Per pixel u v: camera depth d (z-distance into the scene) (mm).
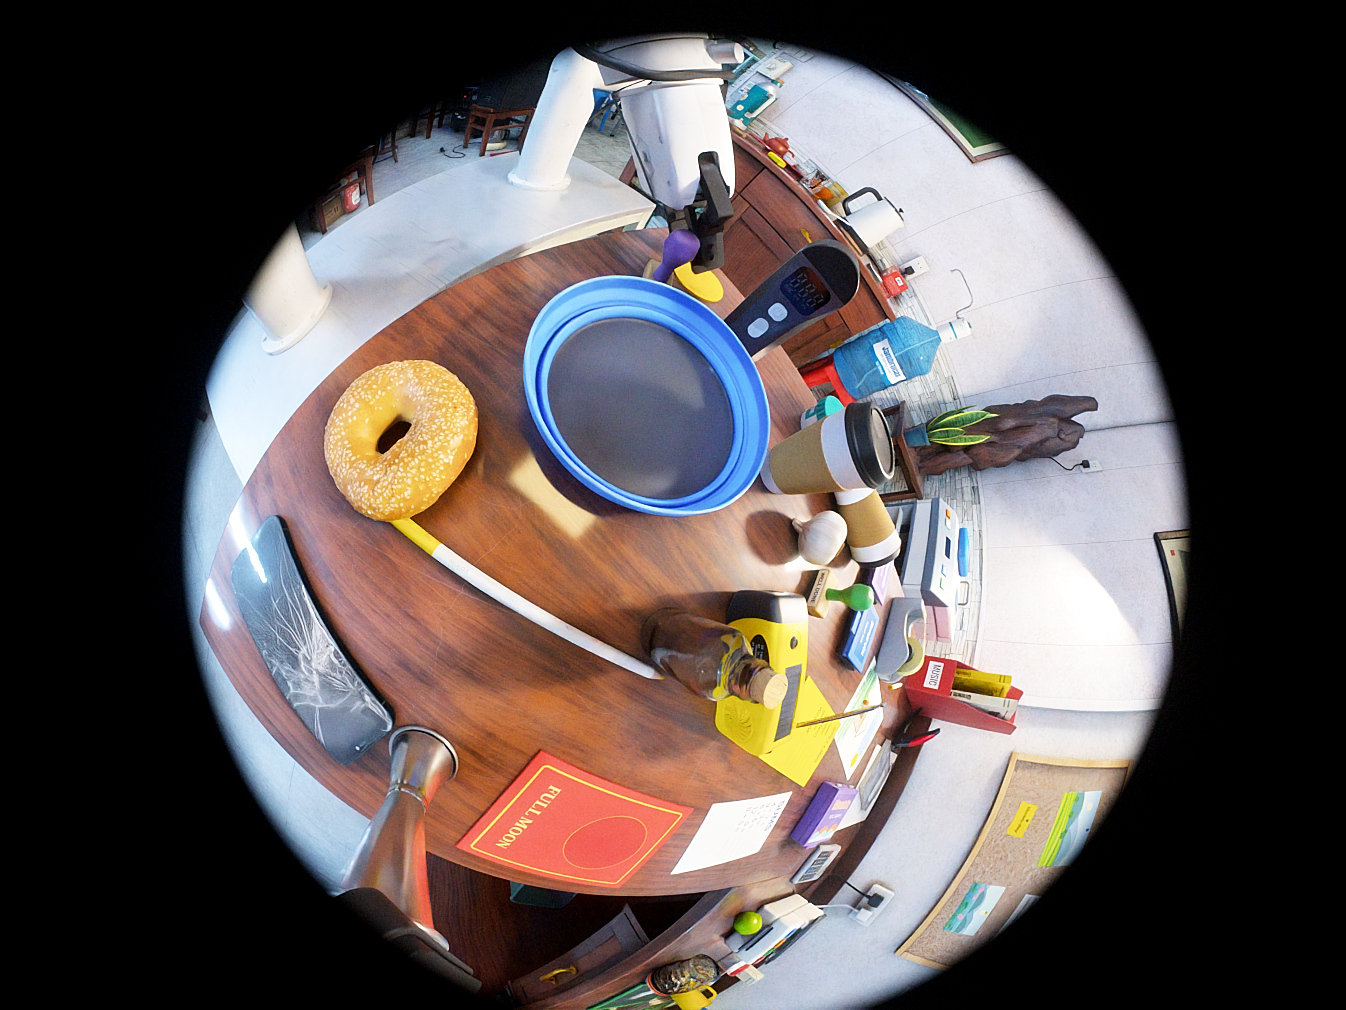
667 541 189
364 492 75
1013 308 434
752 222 608
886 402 1204
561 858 120
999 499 777
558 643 146
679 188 99
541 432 121
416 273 161
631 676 169
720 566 213
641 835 156
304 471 66
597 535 163
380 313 147
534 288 139
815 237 557
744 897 220
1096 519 341
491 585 123
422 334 102
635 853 151
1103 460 331
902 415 1032
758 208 553
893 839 374
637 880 148
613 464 167
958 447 886
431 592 111
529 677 136
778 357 277
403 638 100
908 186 340
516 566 137
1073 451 493
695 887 179
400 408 89
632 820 155
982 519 804
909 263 615
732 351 205
